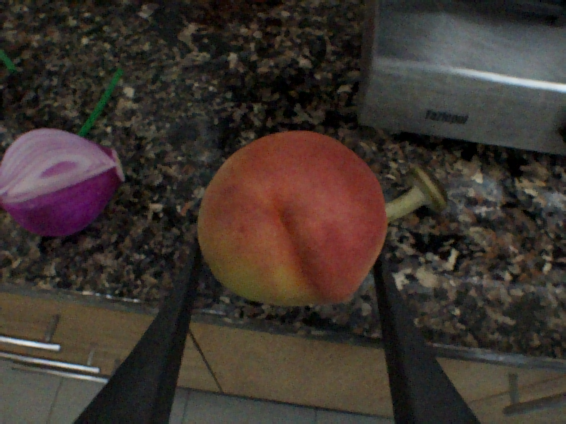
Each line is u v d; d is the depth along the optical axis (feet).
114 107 1.205
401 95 1.050
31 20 1.358
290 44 1.362
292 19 1.420
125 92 1.233
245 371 2.284
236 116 1.212
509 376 1.615
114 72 1.268
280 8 1.444
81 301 1.007
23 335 2.272
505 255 1.052
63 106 1.198
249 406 3.630
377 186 0.600
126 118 1.188
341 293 0.581
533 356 0.938
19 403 3.536
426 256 1.039
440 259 1.037
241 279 0.580
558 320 0.980
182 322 0.567
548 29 1.086
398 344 0.531
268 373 2.246
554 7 1.048
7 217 1.028
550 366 0.974
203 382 2.869
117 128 1.171
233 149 1.157
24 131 1.150
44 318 1.832
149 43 1.332
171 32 1.361
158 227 1.037
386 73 1.014
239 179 0.558
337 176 0.548
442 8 1.099
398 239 1.057
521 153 1.206
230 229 0.555
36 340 1.679
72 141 0.928
